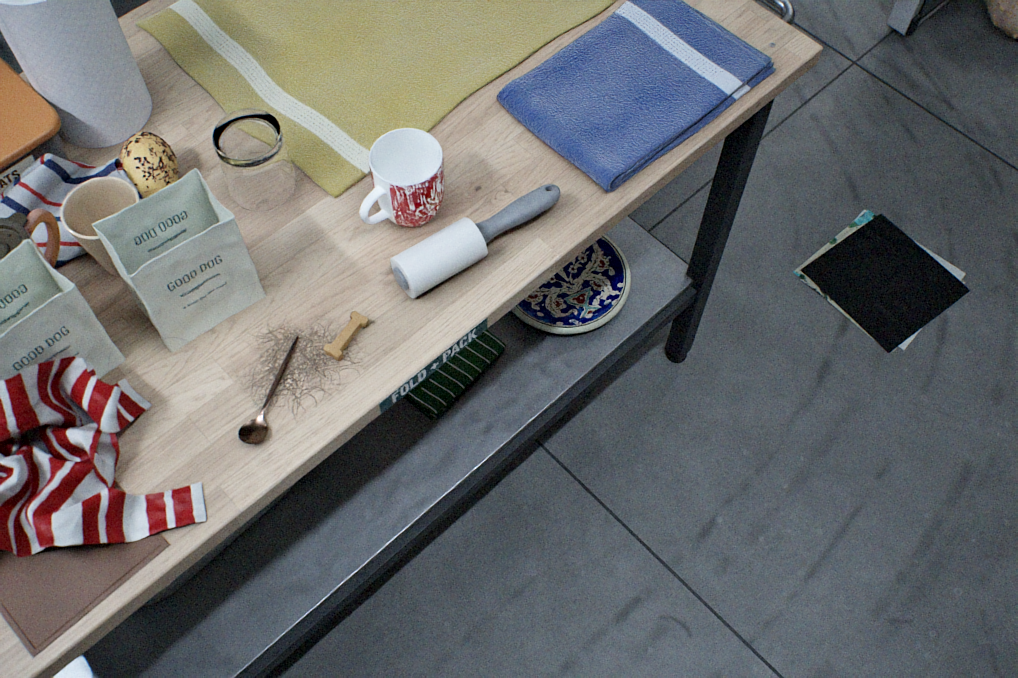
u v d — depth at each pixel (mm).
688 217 2275
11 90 1193
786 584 1852
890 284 2179
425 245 1127
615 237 1880
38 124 1167
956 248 2232
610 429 2010
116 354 1096
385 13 1380
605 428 2011
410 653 1790
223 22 1372
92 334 1051
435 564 1872
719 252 1756
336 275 1168
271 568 1563
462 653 1790
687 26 1343
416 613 1826
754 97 1307
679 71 1303
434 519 1622
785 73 1328
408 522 1600
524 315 1764
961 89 2472
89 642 975
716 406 2036
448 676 1770
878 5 2621
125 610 985
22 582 985
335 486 1631
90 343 1057
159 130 1279
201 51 1343
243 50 1345
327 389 1093
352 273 1169
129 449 1057
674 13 1354
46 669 949
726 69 1303
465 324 1134
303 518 1604
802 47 1352
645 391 2053
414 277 1113
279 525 1598
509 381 1727
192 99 1306
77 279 1165
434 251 1123
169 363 1109
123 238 1058
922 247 2231
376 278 1166
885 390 2054
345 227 1202
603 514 1921
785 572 1864
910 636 1804
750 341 2112
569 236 1195
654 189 1253
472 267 1173
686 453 1984
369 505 1615
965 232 2254
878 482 1953
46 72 1152
